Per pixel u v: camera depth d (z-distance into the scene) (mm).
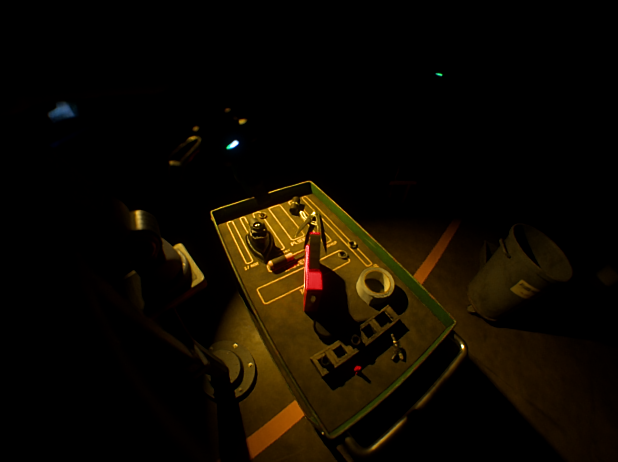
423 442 807
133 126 4369
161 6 4773
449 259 1820
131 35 3070
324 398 415
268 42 8211
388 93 6582
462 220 2276
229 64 7070
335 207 872
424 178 2944
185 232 1874
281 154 3132
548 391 889
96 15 3745
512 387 958
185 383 990
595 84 2624
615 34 1956
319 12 7184
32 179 168
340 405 403
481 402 925
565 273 865
